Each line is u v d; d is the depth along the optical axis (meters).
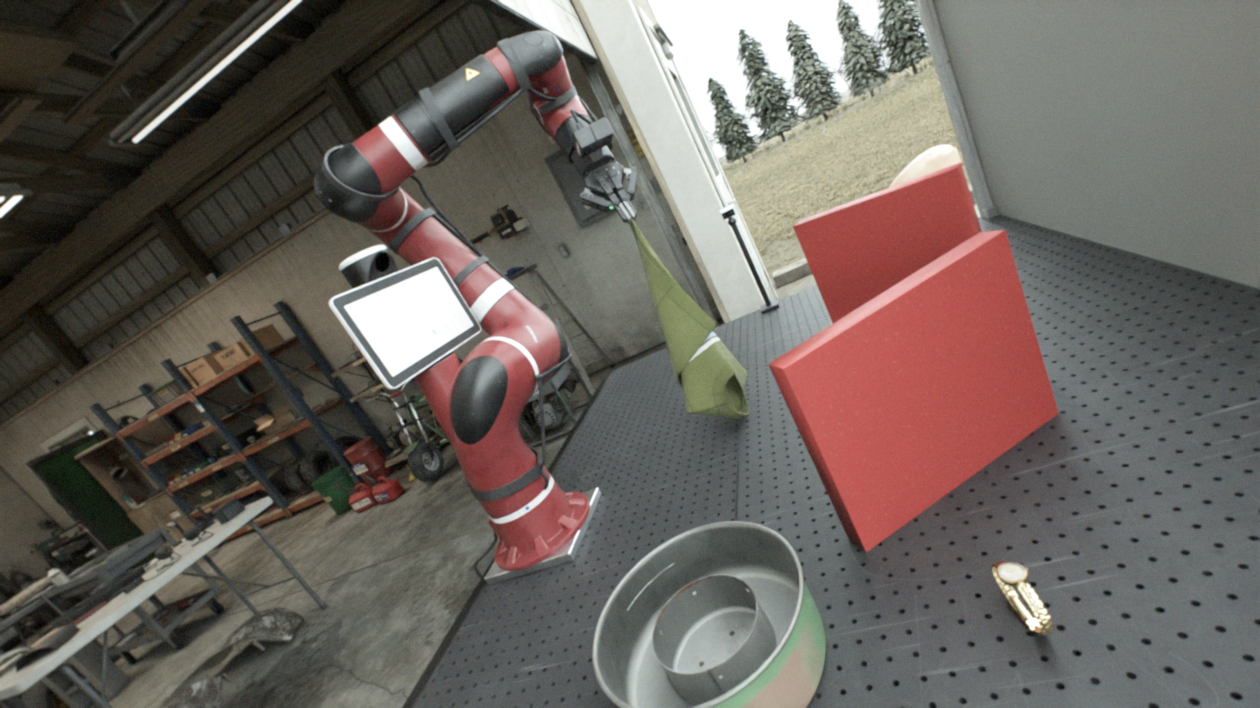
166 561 2.740
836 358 0.589
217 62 3.502
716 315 4.653
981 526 0.599
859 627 0.559
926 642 0.512
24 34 3.145
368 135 0.862
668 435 1.212
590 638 0.738
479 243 4.763
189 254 5.341
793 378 0.577
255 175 5.076
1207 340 0.689
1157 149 0.807
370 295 0.839
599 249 4.601
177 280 5.649
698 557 0.708
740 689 0.463
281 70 4.441
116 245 5.607
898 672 0.499
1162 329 0.748
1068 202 1.110
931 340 0.622
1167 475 0.548
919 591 0.564
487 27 4.251
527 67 0.897
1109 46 0.817
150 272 5.735
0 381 6.743
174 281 5.660
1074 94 0.947
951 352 0.633
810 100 36.225
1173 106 0.745
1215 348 0.670
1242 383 0.605
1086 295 0.915
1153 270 0.887
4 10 3.560
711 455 1.036
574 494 1.103
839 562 0.649
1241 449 0.535
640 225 4.463
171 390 5.437
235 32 3.314
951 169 0.753
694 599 0.658
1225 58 0.640
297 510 5.866
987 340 0.646
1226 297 0.744
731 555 0.698
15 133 4.462
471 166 4.510
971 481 0.665
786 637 0.486
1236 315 0.704
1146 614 0.445
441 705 0.760
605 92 2.785
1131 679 0.411
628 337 4.872
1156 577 0.467
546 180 4.450
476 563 1.070
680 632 0.650
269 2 3.213
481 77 0.876
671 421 1.275
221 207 5.282
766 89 36.121
